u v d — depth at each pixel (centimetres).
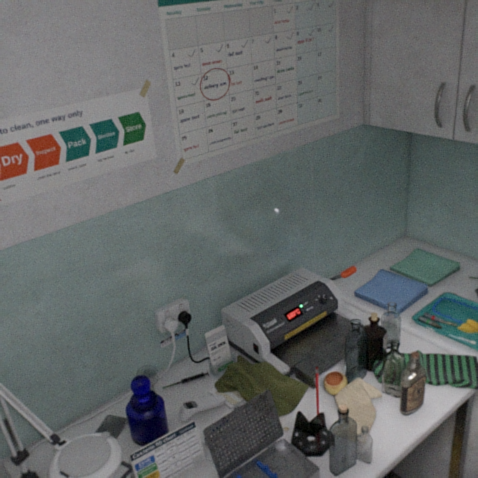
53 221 144.3
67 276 151.0
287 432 155.2
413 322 196.8
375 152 224.6
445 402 160.6
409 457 219.2
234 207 183.4
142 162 156.4
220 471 138.5
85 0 133.0
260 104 178.1
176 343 184.5
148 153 156.6
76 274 152.6
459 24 172.6
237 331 183.4
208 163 171.7
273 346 178.5
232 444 140.8
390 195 240.7
